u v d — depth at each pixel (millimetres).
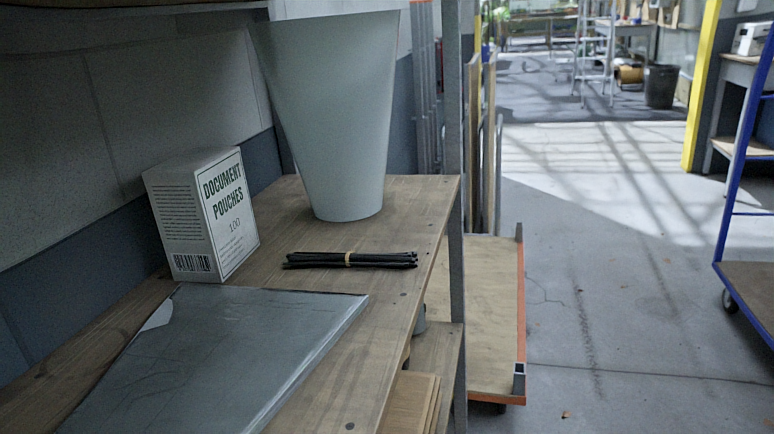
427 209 935
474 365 1673
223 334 594
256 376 517
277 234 885
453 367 1127
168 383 516
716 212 3051
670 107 5754
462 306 1260
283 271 754
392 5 2246
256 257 806
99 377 553
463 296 1248
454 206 1146
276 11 1174
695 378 1781
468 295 2071
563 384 1824
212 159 712
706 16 3366
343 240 838
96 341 620
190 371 533
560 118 5658
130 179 740
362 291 680
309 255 752
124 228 731
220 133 966
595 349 1987
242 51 1034
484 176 2604
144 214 771
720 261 2146
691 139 3621
